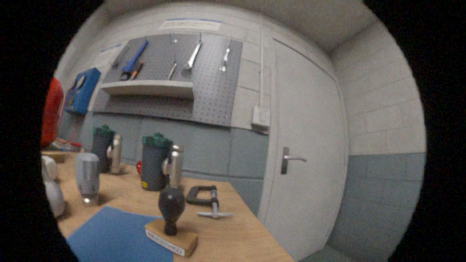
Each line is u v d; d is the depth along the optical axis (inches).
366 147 23.09
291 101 23.61
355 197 23.79
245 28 23.11
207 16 20.47
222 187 14.80
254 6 23.78
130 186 7.44
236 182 19.18
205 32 19.86
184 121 17.94
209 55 18.65
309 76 27.04
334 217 26.65
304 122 24.13
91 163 2.78
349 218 22.73
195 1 19.99
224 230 5.43
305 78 26.27
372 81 16.46
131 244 2.12
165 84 12.86
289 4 18.06
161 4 16.16
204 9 20.67
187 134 17.83
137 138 15.66
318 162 24.67
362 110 24.53
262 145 20.80
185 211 6.78
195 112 17.43
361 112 25.15
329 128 27.16
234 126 19.81
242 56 21.49
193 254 3.11
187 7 19.02
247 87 20.99
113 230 2.15
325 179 25.35
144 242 2.64
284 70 24.26
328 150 26.26
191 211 7.00
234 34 21.77
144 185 7.94
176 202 3.28
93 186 2.73
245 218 7.16
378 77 12.84
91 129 11.89
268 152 20.44
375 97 17.06
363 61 17.26
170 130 17.18
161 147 8.90
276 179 21.15
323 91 28.34
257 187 20.02
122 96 13.95
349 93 30.04
